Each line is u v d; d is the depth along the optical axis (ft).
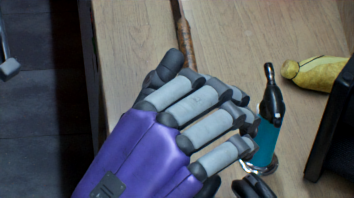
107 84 4.212
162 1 4.737
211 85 3.075
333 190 3.773
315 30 4.612
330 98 3.338
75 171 7.561
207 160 2.874
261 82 4.279
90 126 7.983
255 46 4.486
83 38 8.004
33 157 7.660
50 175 7.513
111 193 2.919
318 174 3.681
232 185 3.526
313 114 4.126
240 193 3.447
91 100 7.229
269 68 3.659
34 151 7.714
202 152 3.904
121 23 4.574
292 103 4.176
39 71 8.515
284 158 3.902
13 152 7.693
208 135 2.925
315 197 3.738
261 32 4.576
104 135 6.187
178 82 3.102
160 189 2.875
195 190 2.845
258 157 3.772
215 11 4.693
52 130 7.920
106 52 4.391
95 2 4.700
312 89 4.215
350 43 4.463
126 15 4.628
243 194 3.433
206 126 2.936
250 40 4.521
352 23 4.436
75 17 9.184
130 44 4.448
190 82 3.113
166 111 2.982
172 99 3.064
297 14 4.709
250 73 4.325
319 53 4.469
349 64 3.335
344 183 3.807
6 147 7.734
